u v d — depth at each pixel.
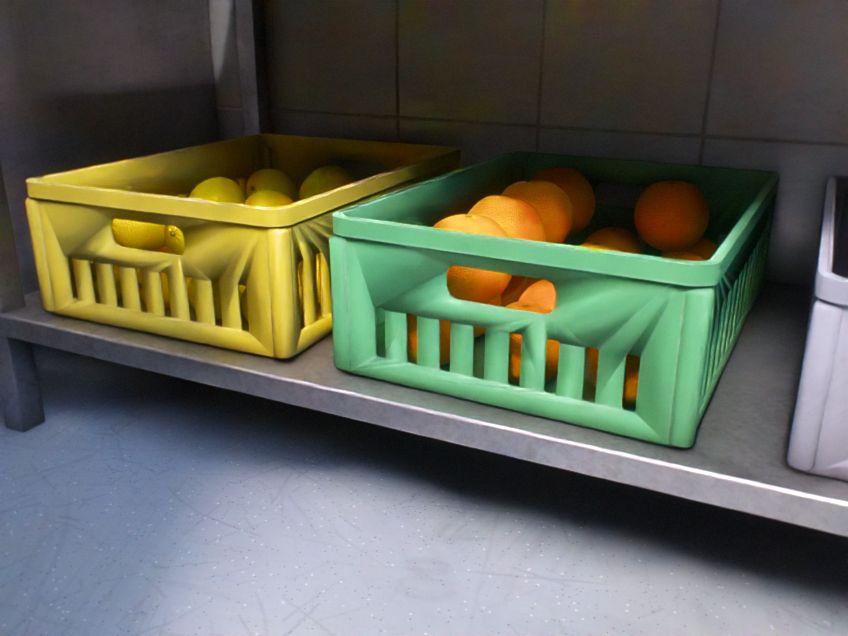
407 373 0.677
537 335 0.609
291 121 1.201
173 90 1.161
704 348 0.553
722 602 0.641
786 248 0.955
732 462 0.570
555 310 0.596
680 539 0.719
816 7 0.868
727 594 0.650
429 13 1.057
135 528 0.730
